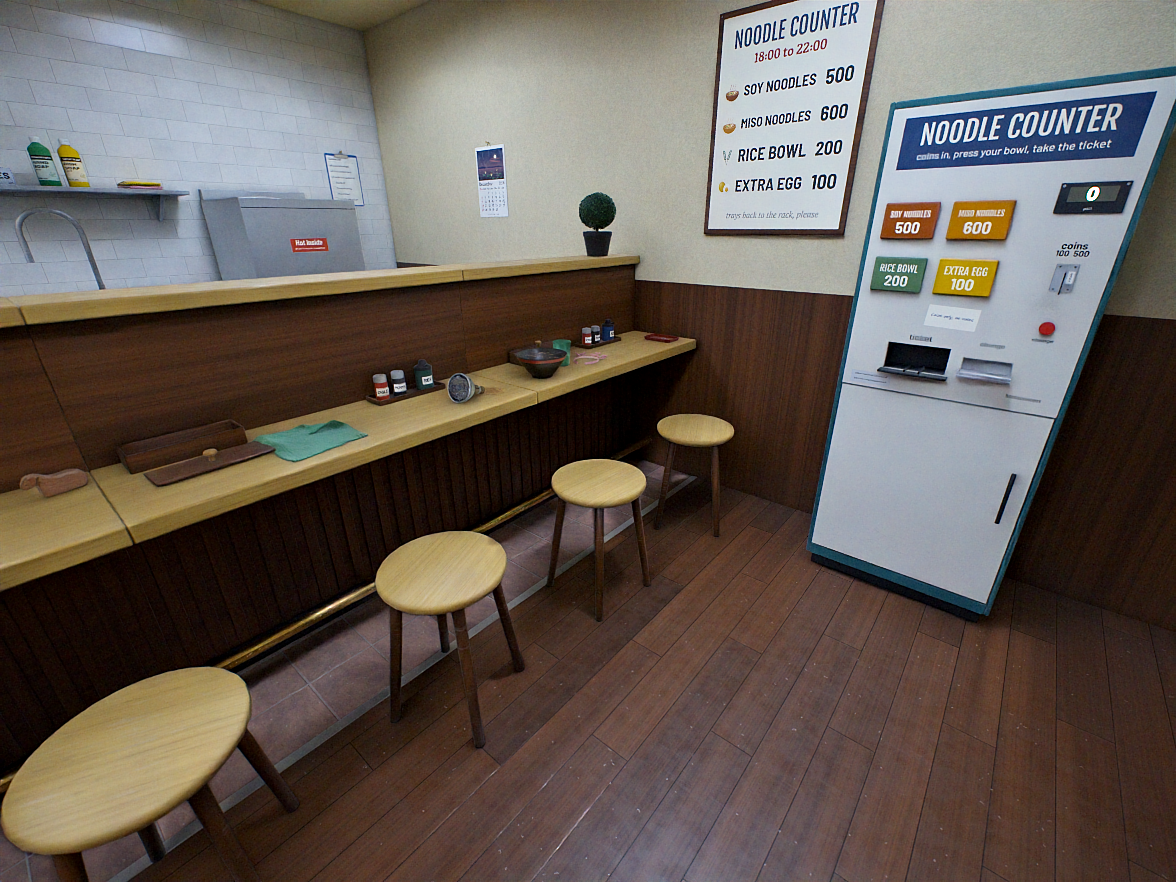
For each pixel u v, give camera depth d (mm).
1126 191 1229
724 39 2033
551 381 1870
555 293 2238
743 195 2168
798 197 2036
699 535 2269
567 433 2530
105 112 2626
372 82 3521
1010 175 1351
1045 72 1526
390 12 3123
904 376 1650
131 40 2633
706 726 1409
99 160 2652
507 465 2275
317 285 1463
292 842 1149
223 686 982
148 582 1355
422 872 1095
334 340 1567
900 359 1713
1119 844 1137
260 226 2713
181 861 1116
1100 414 1677
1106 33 1431
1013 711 1447
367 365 1667
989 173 1376
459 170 3239
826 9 1799
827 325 2128
